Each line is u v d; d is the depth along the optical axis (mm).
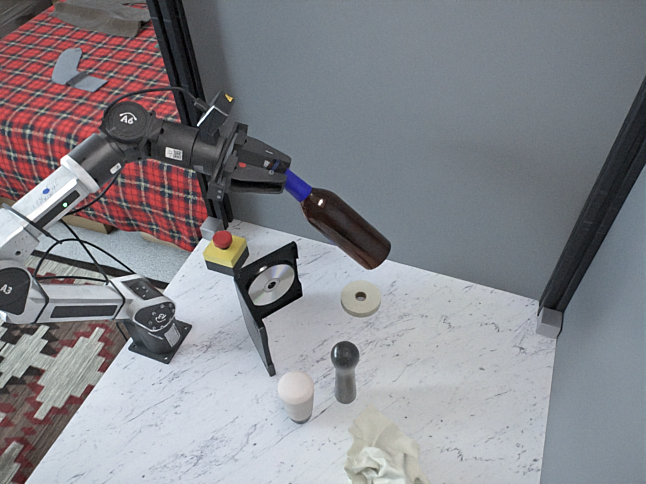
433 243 1022
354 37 770
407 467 799
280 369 951
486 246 975
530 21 664
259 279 945
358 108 858
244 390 927
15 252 642
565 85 706
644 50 639
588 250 842
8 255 637
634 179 723
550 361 941
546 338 973
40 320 723
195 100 662
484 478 814
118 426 892
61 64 1968
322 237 1138
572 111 728
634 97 683
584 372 723
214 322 1024
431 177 906
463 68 742
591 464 593
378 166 932
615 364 604
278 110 925
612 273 718
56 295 740
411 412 889
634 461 479
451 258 1034
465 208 928
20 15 3298
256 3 789
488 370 934
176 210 1677
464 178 881
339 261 1114
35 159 1780
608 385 608
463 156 849
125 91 1836
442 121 817
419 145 866
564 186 820
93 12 2209
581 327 808
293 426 880
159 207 1696
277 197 1097
